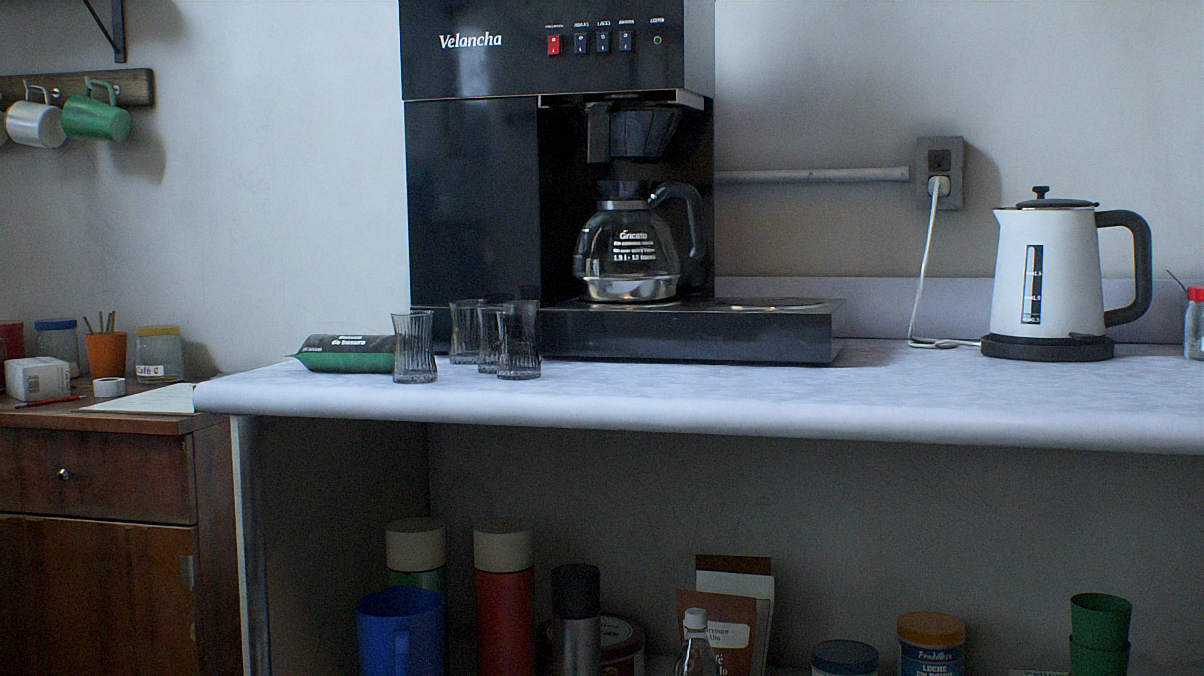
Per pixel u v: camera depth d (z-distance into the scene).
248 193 2.251
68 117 2.218
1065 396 1.361
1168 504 1.846
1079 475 1.879
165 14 2.258
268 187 2.237
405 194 2.158
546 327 1.716
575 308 1.718
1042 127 1.836
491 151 1.732
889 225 1.919
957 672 1.831
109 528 1.935
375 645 1.658
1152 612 1.871
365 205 2.183
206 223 2.285
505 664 1.878
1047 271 1.640
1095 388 1.413
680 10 1.628
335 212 2.203
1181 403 1.305
